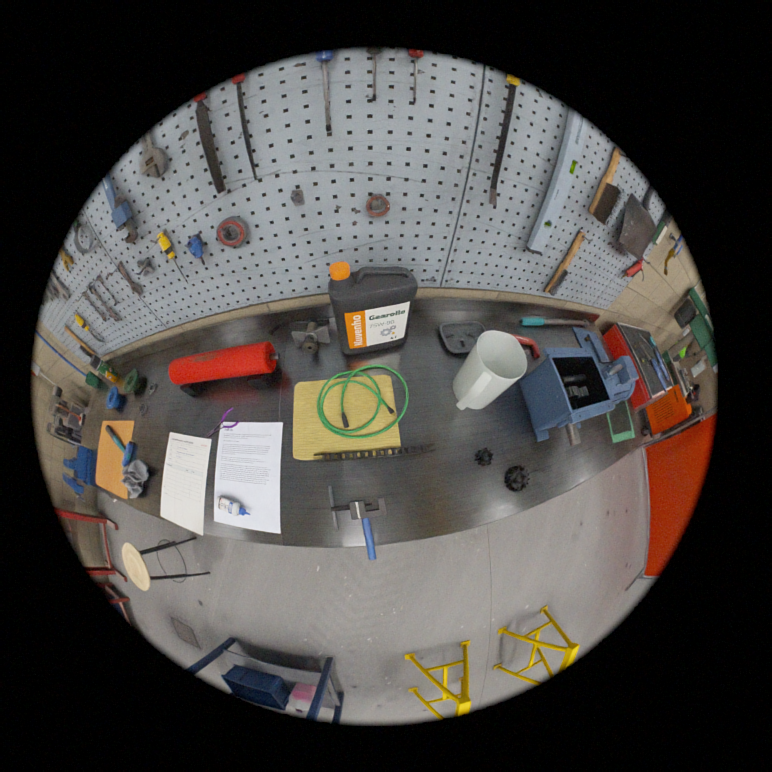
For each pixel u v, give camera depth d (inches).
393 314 21.22
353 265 21.43
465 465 20.60
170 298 19.14
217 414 22.74
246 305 23.91
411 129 8.69
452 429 22.27
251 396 23.82
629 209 7.56
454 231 18.19
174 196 8.99
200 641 21.08
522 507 18.21
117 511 38.18
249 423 22.37
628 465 47.66
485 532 45.42
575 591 30.12
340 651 29.16
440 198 14.70
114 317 16.27
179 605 27.58
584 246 16.33
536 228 15.07
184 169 7.20
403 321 22.74
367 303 18.97
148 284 15.89
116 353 24.39
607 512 41.48
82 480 13.43
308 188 13.05
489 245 19.18
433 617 34.89
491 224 16.73
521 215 15.07
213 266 17.66
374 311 20.15
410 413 23.07
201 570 36.99
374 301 18.96
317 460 20.34
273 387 24.33
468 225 17.17
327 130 7.90
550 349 18.88
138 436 20.65
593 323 30.90
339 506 18.46
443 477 20.15
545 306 28.18
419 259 21.26
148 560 33.04
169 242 12.57
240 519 17.73
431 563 42.64
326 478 20.15
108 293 12.94
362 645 30.63
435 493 19.49
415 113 7.25
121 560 27.70
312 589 39.05
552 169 9.08
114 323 17.86
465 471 20.33
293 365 25.58
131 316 18.57
